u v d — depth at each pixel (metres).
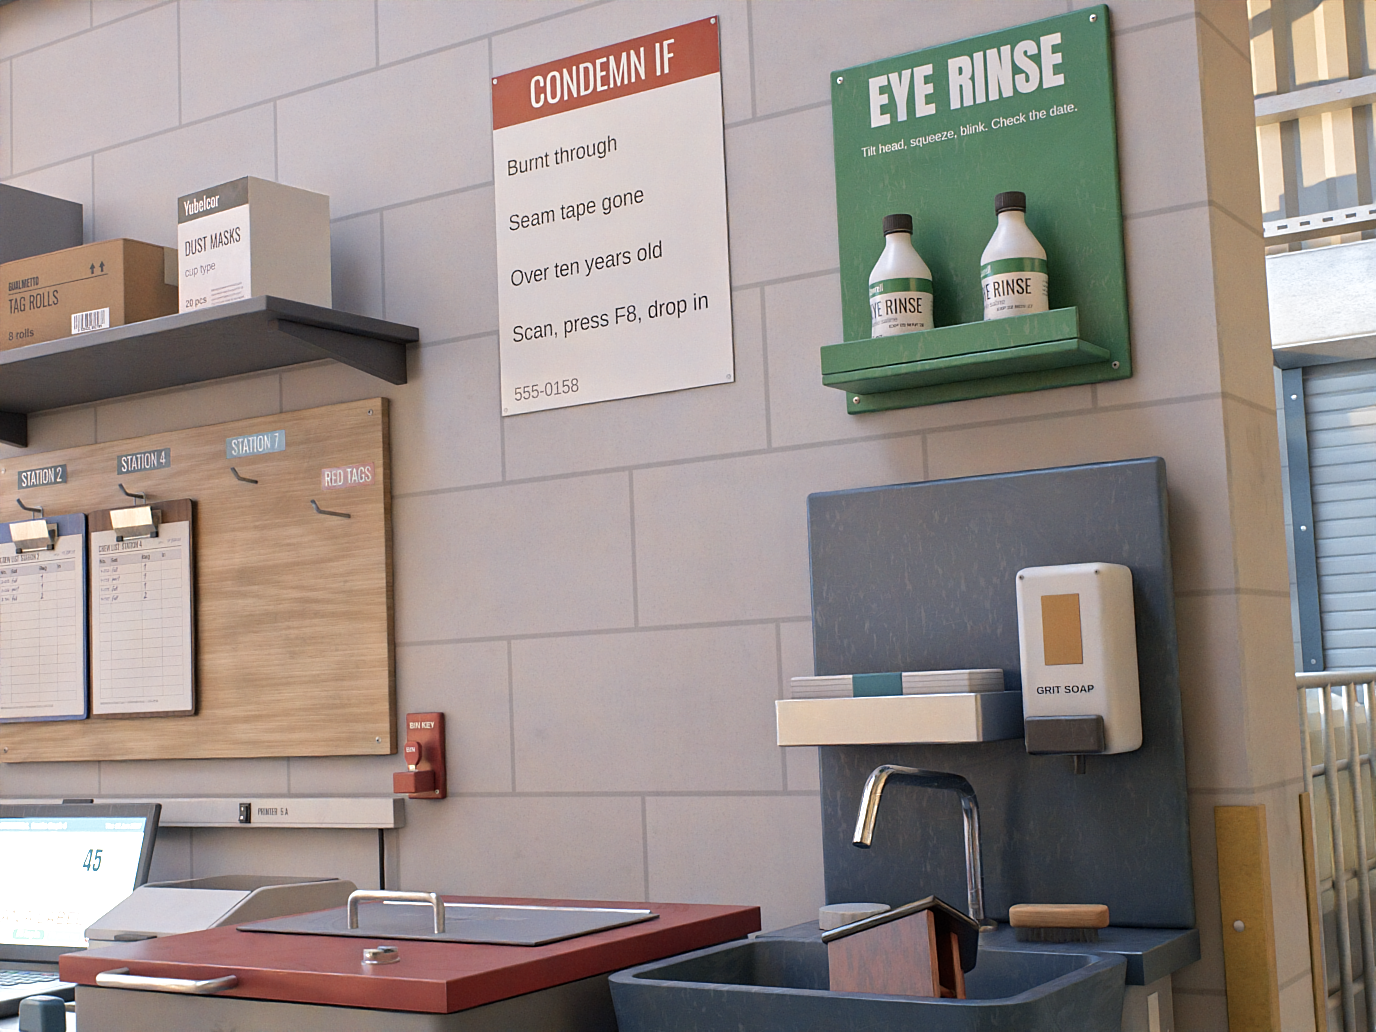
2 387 2.686
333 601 2.513
